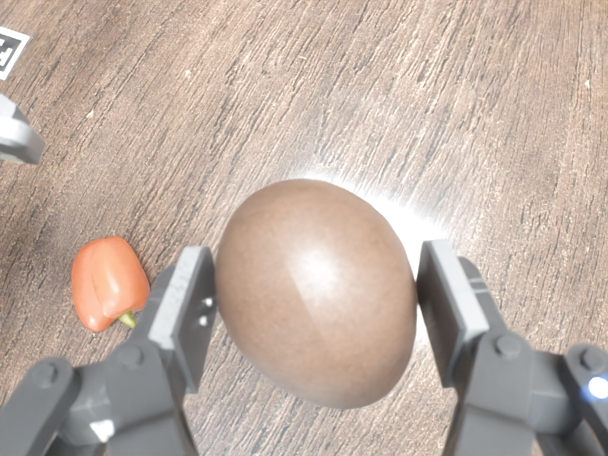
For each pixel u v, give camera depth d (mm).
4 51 471
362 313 95
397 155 431
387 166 430
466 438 56
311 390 105
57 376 75
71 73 460
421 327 409
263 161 436
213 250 427
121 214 436
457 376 88
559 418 73
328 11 454
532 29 443
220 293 108
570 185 419
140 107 450
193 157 440
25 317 427
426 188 426
